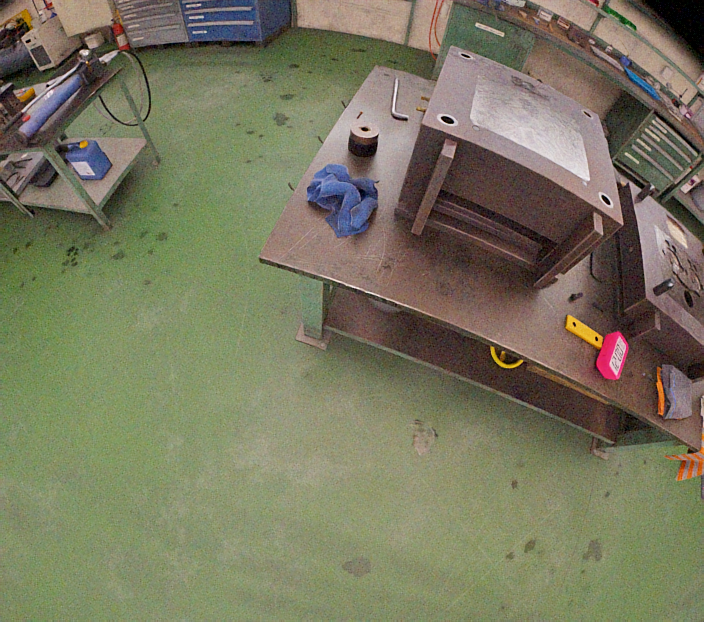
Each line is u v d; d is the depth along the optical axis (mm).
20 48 1767
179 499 1416
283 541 1392
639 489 1433
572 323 831
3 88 815
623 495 1428
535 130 589
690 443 768
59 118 993
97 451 1445
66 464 1427
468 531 1405
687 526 1373
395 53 2105
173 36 1976
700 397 801
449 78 618
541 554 1377
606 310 847
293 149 1799
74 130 1911
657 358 823
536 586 1345
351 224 844
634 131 1447
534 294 847
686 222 1891
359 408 1506
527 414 1511
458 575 1365
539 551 1381
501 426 1498
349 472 1453
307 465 1456
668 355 823
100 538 1364
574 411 1349
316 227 869
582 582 1339
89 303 1591
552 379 1363
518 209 680
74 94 1035
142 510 1400
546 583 1346
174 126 1862
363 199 877
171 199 1720
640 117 1336
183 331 1563
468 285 845
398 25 1956
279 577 1360
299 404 1506
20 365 1520
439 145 609
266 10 1752
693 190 1766
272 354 1547
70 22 1735
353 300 1425
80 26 1842
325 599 1343
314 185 872
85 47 2350
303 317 1349
